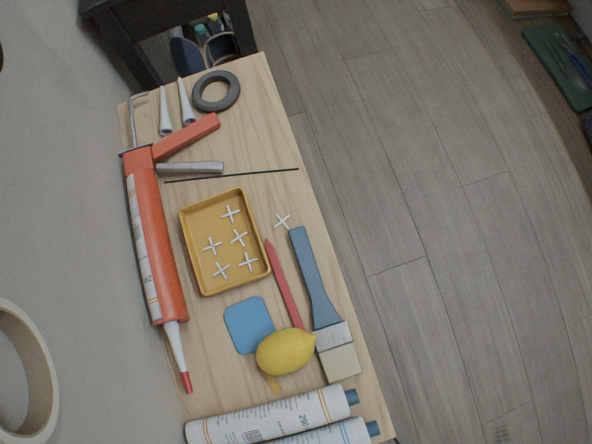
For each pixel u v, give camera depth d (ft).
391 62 4.383
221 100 2.000
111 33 1.844
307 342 1.591
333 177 4.051
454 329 3.617
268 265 1.752
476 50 4.407
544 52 4.291
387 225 3.904
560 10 4.419
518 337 3.549
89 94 1.709
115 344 1.323
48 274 1.040
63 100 1.409
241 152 1.982
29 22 1.146
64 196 1.275
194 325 1.779
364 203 3.970
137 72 2.240
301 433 1.555
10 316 0.642
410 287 3.743
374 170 4.051
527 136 4.087
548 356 3.470
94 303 1.278
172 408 1.581
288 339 1.574
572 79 4.179
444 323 3.638
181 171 1.912
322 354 1.684
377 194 3.987
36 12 1.207
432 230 3.870
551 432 3.244
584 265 3.680
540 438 3.240
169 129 1.985
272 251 1.827
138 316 1.620
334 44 4.478
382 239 3.872
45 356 0.705
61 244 1.171
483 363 3.511
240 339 1.743
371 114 4.214
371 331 3.658
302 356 1.565
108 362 1.221
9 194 0.926
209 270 1.831
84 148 1.543
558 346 3.486
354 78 4.340
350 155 4.103
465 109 4.194
